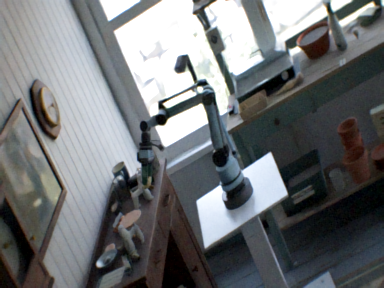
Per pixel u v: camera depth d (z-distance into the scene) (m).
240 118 4.299
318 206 4.467
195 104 3.690
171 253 4.031
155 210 3.794
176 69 4.001
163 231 3.862
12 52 3.606
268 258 3.880
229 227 3.661
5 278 2.791
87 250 3.687
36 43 3.910
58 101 3.938
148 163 3.815
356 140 4.469
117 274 3.497
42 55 3.934
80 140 4.049
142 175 3.741
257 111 4.233
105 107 4.578
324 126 4.795
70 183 3.752
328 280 4.244
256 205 3.679
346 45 4.225
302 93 4.182
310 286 4.292
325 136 4.817
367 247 4.302
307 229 4.765
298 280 4.423
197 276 4.183
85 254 3.651
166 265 4.058
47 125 3.656
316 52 4.321
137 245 3.616
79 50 4.471
